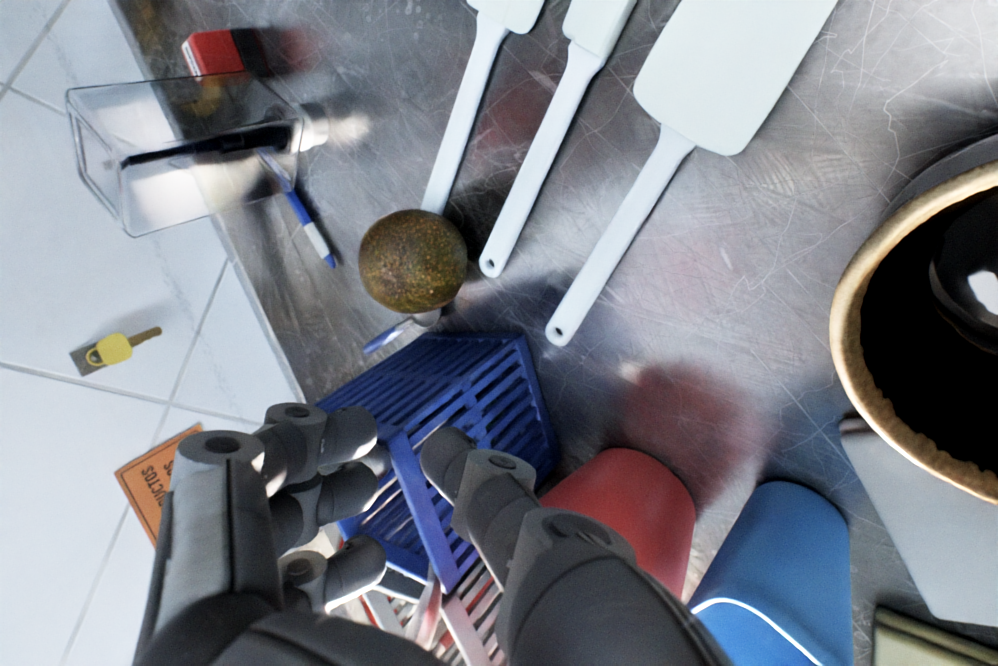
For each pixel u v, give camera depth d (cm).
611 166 29.8
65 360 41.5
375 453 28.1
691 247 28.6
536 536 9.7
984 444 17.7
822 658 21.2
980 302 20.6
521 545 9.9
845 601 24.1
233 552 7.9
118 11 46.8
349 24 38.3
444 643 41.8
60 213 42.9
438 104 35.9
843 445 25.8
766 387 28.8
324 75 42.0
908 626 27.9
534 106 31.4
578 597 7.2
